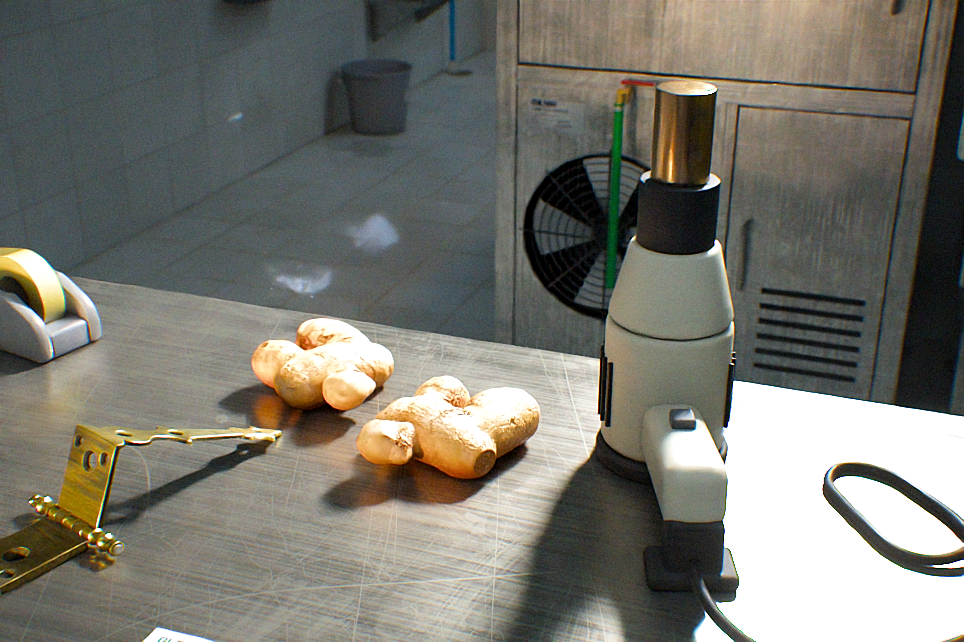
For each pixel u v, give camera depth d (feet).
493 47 19.437
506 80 7.424
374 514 2.471
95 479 2.374
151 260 11.042
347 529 2.422
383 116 14.735
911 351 9.339
